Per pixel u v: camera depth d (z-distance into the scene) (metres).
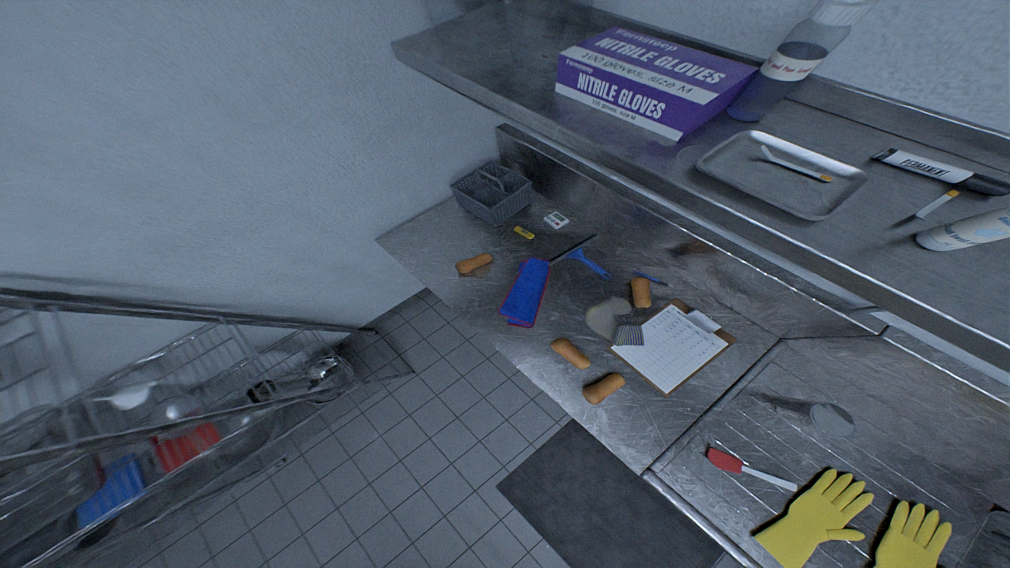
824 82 0.361
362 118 0.668
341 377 1.462
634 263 0.920
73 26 0.357
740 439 0.702
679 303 0.848
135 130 0.463
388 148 0.777
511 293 0.884
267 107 0.543
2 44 0.340
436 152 0.894
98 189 0.494
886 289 0.272
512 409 1.528
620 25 0.465
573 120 0.400
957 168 0.307
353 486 1.409
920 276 0.272
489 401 1.552
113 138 0.455
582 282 0.899
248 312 0.970
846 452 0.679
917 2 0.281
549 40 0.500
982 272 0.271
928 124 0.332
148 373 0.921
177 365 0.972
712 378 0.755
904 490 0.642
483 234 1.002
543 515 1.309
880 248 0.288
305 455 1.480
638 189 0.759
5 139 0.395
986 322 0.250
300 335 1.300
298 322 1.204
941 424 0.644
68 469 0.709
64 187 0.467
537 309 0.862
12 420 0.413
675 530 1.262
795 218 0.309
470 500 1.360
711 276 0.775
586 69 0.370
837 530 0.611
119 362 0.817
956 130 0.321
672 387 0.746
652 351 0.790
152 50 0.409
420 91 0.700
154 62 0.418
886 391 0.677
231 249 0.740
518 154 0.947
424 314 1.799
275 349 1.268
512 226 1.011
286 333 1.217
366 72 0.595
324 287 1.114
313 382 1.426
